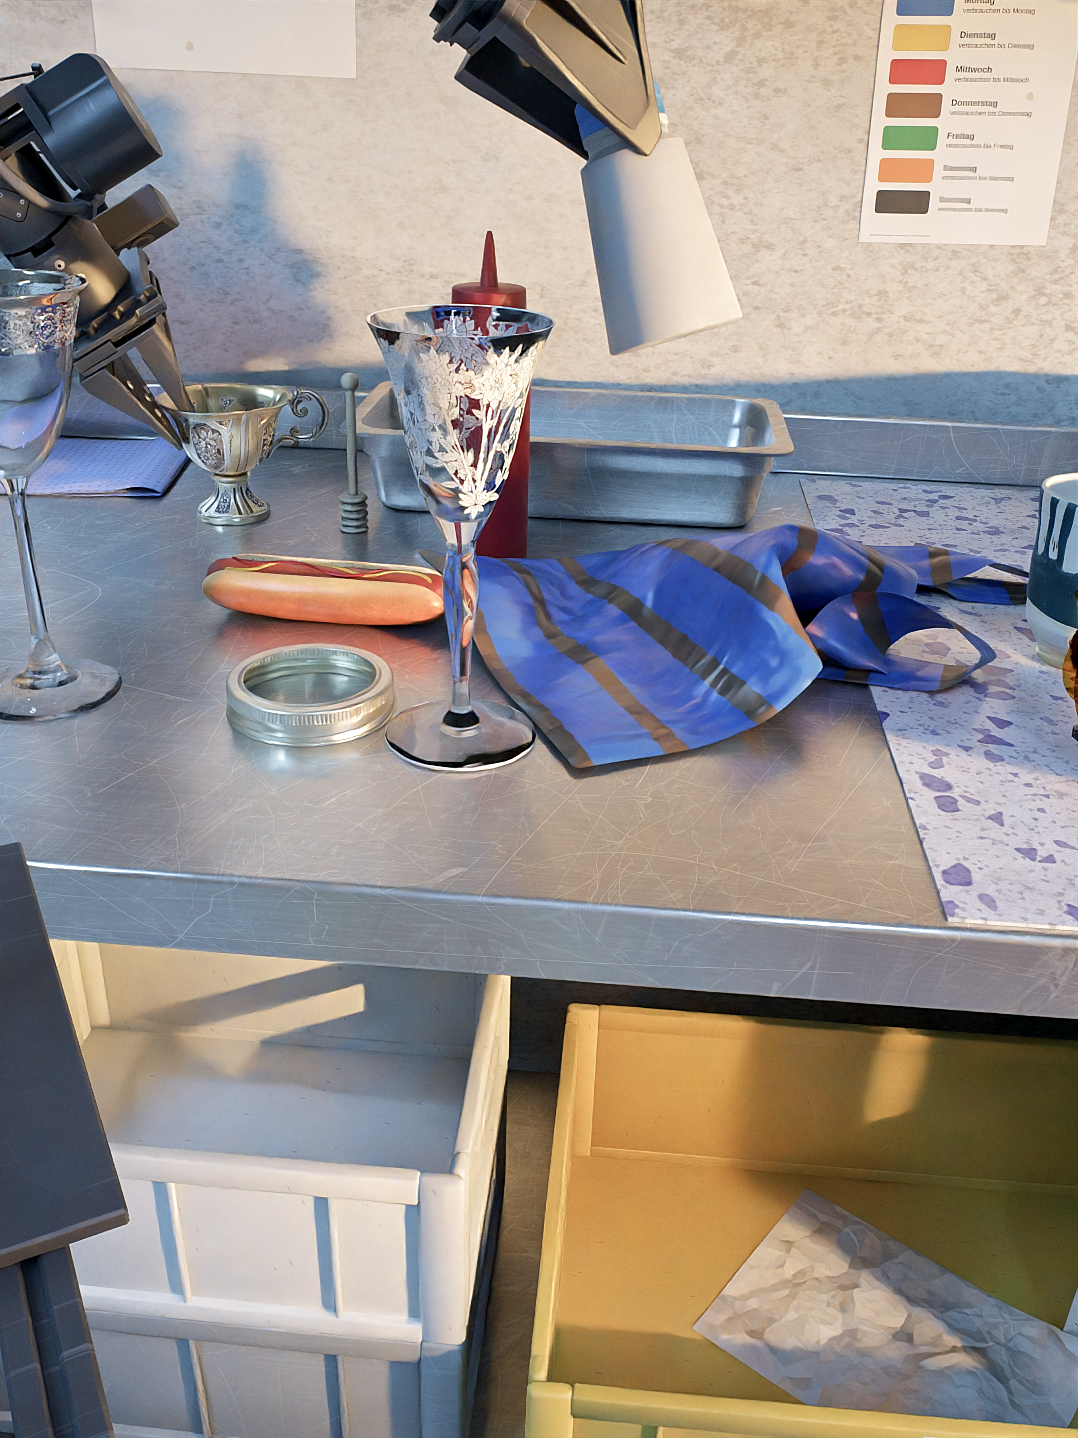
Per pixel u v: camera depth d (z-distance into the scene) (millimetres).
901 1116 1193
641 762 603
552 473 904
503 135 995
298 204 1031
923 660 713
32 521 893
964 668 700
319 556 845
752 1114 1208
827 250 1012
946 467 1045
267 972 1116
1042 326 1024
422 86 984
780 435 913
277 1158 828
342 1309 886
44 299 541
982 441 1033
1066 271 1004
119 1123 1057
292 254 1050
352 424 859
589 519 925
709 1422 820
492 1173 1054
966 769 602
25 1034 383
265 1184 826
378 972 1105
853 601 697
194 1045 1145
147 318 808
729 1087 1195
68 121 739
